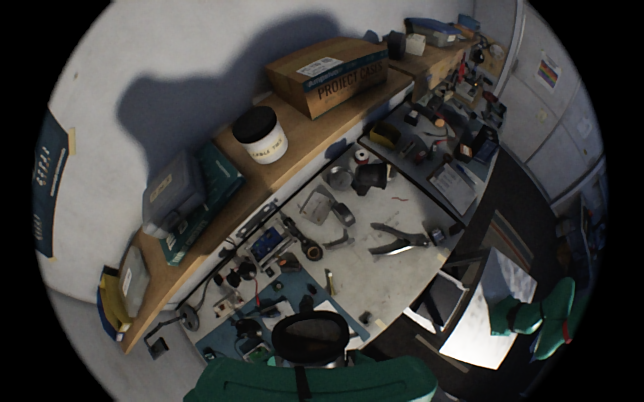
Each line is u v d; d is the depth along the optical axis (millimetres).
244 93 332
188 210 243
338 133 299
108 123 134
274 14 222
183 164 232
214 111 312
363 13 319
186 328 546
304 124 312
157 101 201
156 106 206
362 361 136
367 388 83
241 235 686
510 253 1073
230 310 582
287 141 295
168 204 208
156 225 213
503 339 287
